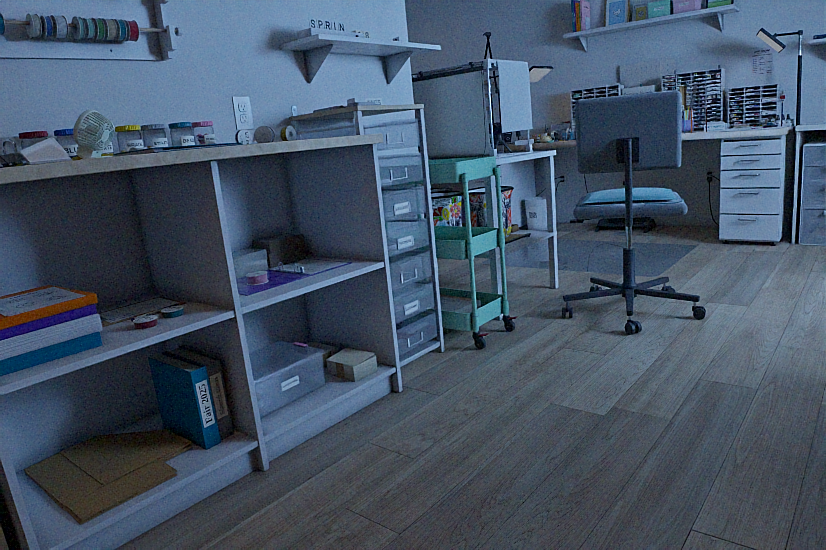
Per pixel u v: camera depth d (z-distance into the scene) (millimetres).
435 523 1330
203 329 1643
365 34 2304
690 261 3480
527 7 5012
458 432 1737
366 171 1898
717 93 4090
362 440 1744
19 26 1443
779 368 1934
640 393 1866
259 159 2059
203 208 1489
